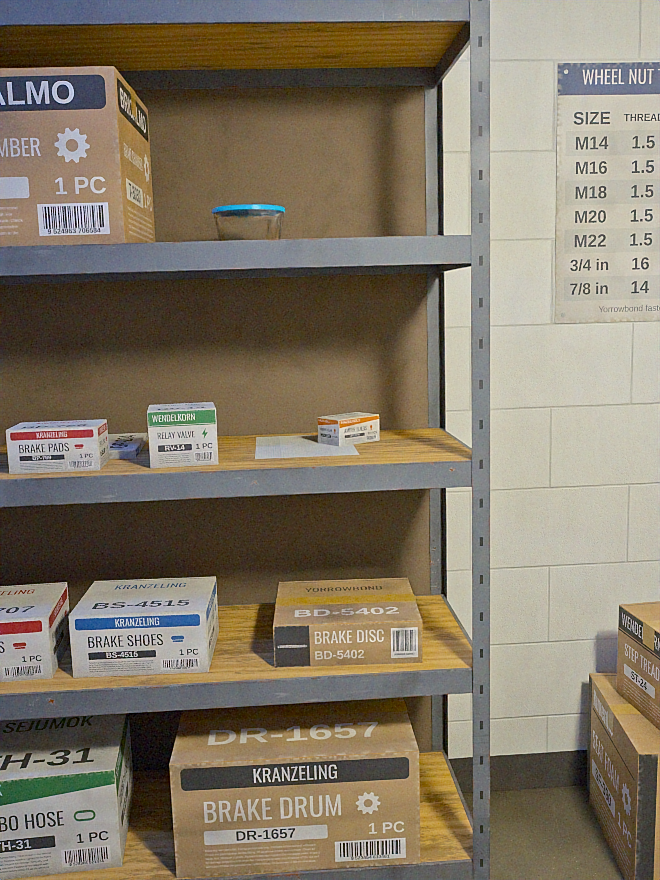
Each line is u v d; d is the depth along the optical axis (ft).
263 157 6.477
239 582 6.977
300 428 6.816
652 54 6.617
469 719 7.371
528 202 6.727
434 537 7.022
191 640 5.645
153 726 7.118
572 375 6.966
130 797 6.563
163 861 5.931
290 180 6.516
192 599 5.837
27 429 5.354
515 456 7.038
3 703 5.439
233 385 6.727
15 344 6.564
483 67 5.033
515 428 7.001
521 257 6.789
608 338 6.939
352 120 6.479
